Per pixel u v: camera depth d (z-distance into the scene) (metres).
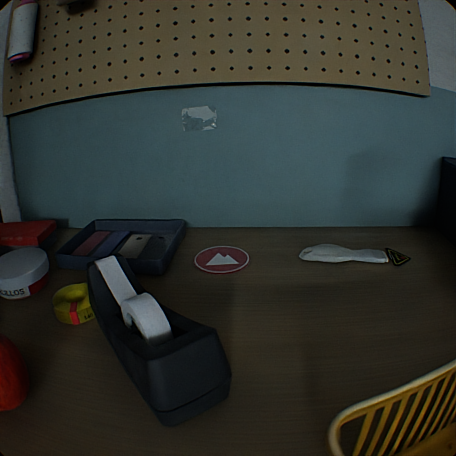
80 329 0.304
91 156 0.504
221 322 0.316
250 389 0.237
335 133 0.466
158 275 0.401
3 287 0.329
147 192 0.522
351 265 0.404
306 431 0.195
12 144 0.501
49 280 0.389
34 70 0.431
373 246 0.448
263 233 0.504
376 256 0.407
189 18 0.398
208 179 0.507
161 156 0.498
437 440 0.153
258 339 0.292
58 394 0.222
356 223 0.518
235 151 0.488
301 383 0.239
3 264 0.357
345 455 0.169
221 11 0.392
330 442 0.110
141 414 0.213
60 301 0.321
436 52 0.391
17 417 0.187
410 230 0.492
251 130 0.475
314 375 0.246
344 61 0.407
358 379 0.235
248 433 0.198
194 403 0.203
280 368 0.256
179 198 0.522
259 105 0.460
